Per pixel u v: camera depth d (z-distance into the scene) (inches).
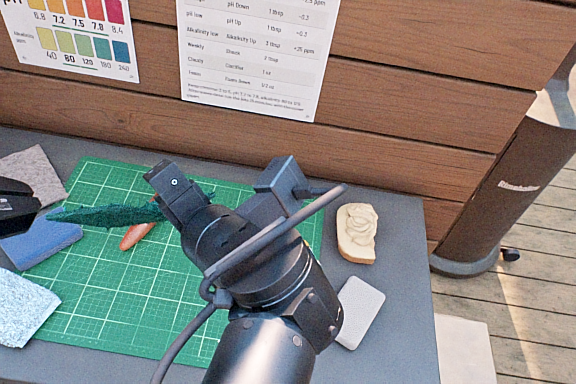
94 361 26.26
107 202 33.08
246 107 32.87
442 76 29.67
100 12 28.43
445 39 27.43
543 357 68.86
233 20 27.87
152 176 14.75
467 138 32.98
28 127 37.42
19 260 28.22
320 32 27.85
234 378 9.31
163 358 10.76
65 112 35.27
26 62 31.97
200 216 15.22
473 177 35.81
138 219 17.55
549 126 52.17
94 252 30.45
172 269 30.41
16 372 25.36
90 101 34.15
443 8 26.03
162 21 28.54
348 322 28.58
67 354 26.31
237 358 9.66
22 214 13.82
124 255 30.60
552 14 25.62
